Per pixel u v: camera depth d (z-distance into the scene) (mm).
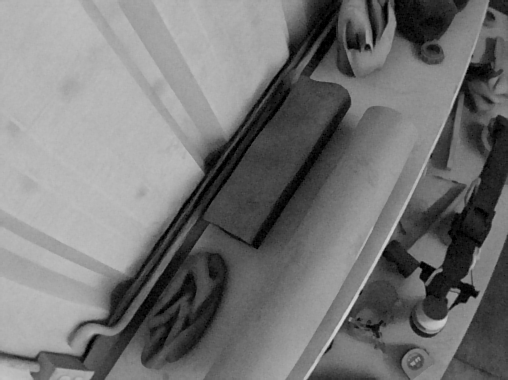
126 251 628
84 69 417
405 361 900
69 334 589
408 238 1075
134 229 630
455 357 1538
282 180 698
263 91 781
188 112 661
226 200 697
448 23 776
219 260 701
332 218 596
